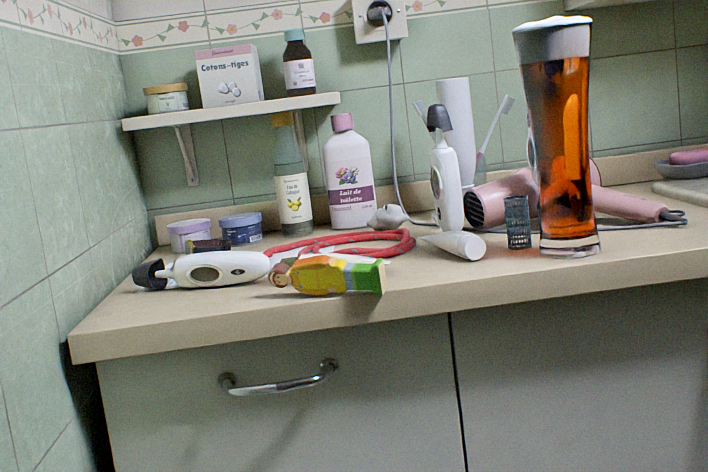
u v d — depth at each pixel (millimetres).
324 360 844
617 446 881
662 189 1142
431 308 805
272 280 827
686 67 1281
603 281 812
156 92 1149
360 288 794
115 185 1094
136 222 1187
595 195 998
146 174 1257
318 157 1269
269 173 1268
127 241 1119
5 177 716
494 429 870
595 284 812
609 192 991
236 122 1253
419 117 1269
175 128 1174
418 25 1247
